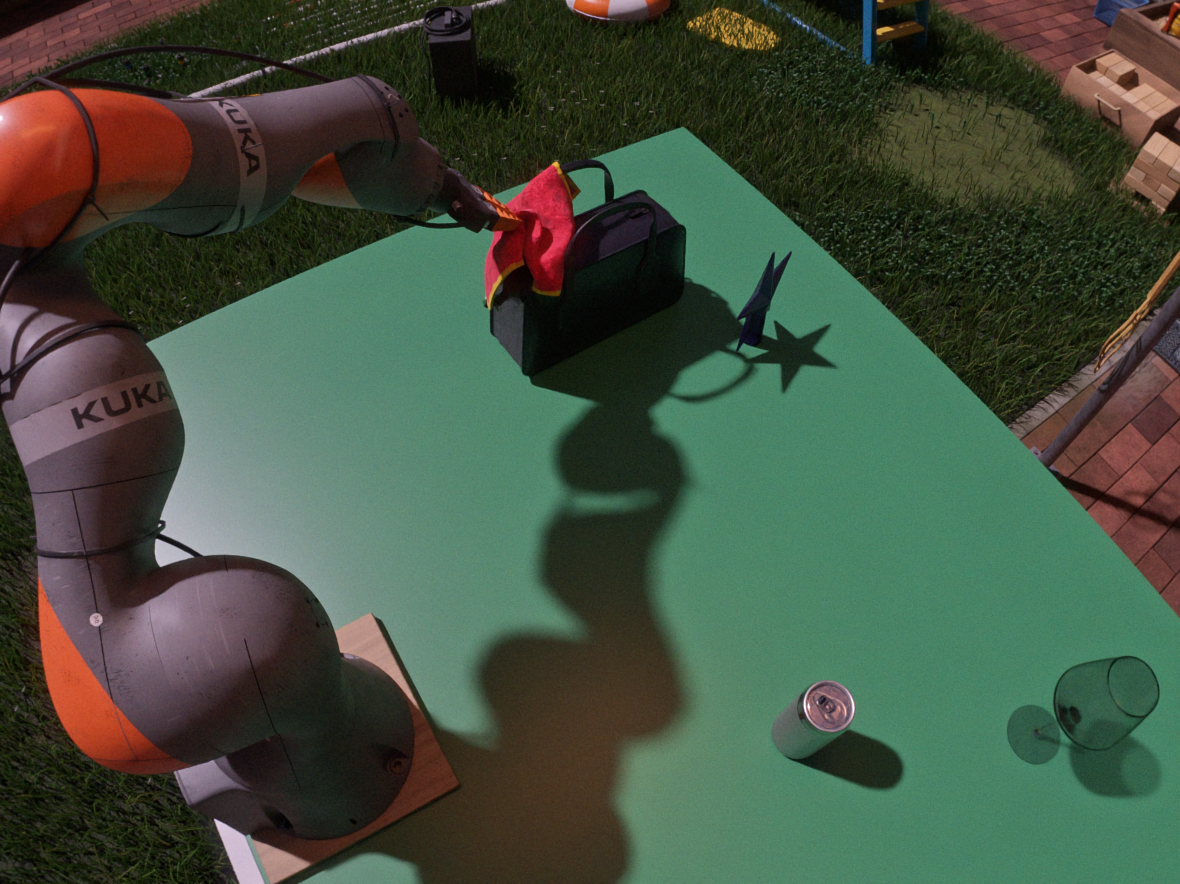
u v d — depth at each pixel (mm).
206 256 2398
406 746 895
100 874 1440
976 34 3365
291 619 594
